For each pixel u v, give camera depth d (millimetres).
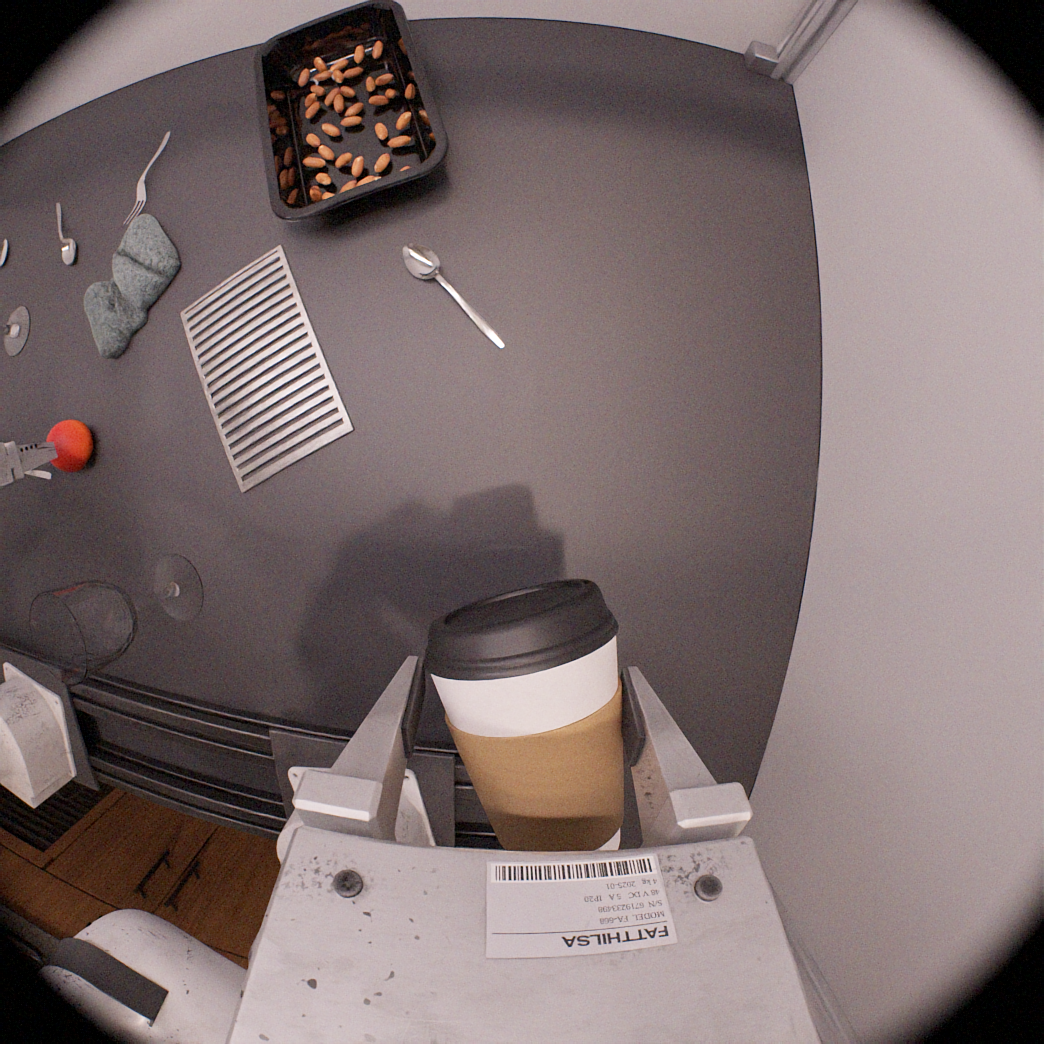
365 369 379
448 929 66
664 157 353
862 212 285
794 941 273
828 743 328
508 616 148
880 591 295
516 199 360
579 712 131
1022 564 168
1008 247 156
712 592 406
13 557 398
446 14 319
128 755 419
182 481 389
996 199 155
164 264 341
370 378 380
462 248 366
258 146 344
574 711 131
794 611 410
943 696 215
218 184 349
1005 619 176
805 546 402
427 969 58
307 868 73
